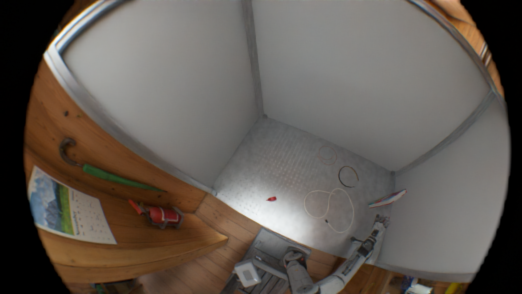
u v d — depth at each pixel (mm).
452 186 202
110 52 109
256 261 681
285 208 718
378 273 443
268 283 803
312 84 597
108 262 122
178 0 165
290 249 788
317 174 785
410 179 545
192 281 990
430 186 354
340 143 837
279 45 496
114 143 429
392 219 562
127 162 537
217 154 716
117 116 199
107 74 130
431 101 269
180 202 1124
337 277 318
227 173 818
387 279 330
